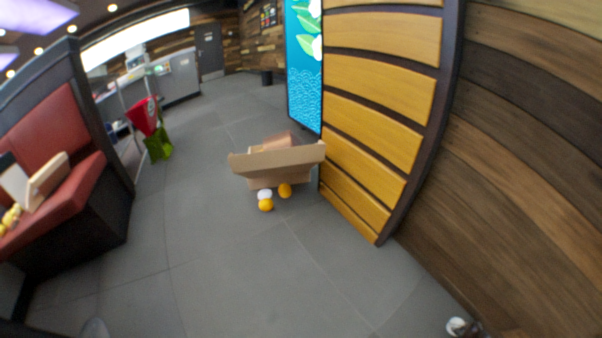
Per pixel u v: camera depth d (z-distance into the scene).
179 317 0.378
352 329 0.392
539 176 0.110
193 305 0.434
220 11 3.283
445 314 0.332
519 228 0.162
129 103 1.939
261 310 0.462
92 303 0.235
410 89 0.308
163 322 0.338
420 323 0.344
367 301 0.468
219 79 4.349
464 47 0.188
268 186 0.919
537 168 0.113
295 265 0.606
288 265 0.606
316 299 0.497
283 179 0.908
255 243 0.679
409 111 0.337
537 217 0.114
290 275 0.574
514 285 0.145
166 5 1.945
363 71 0.400
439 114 0.276
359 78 0.423
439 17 0.159
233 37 4.111
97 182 0.460
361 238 0.679
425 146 0.341
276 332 0.398
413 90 0.303
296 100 1.200
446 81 0.227
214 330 0.373
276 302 0.489
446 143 0.350
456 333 0.230
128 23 1.609
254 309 0.462
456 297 0.355
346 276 0.558
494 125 0.201
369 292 0.494
